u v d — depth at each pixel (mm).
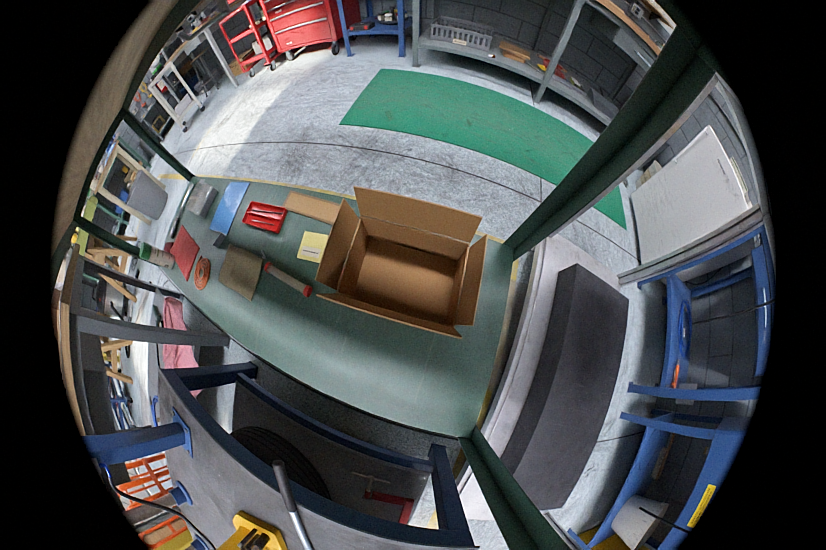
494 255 535
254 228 556
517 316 717
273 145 911
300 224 555
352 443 505
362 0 888
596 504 451
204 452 200
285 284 517
